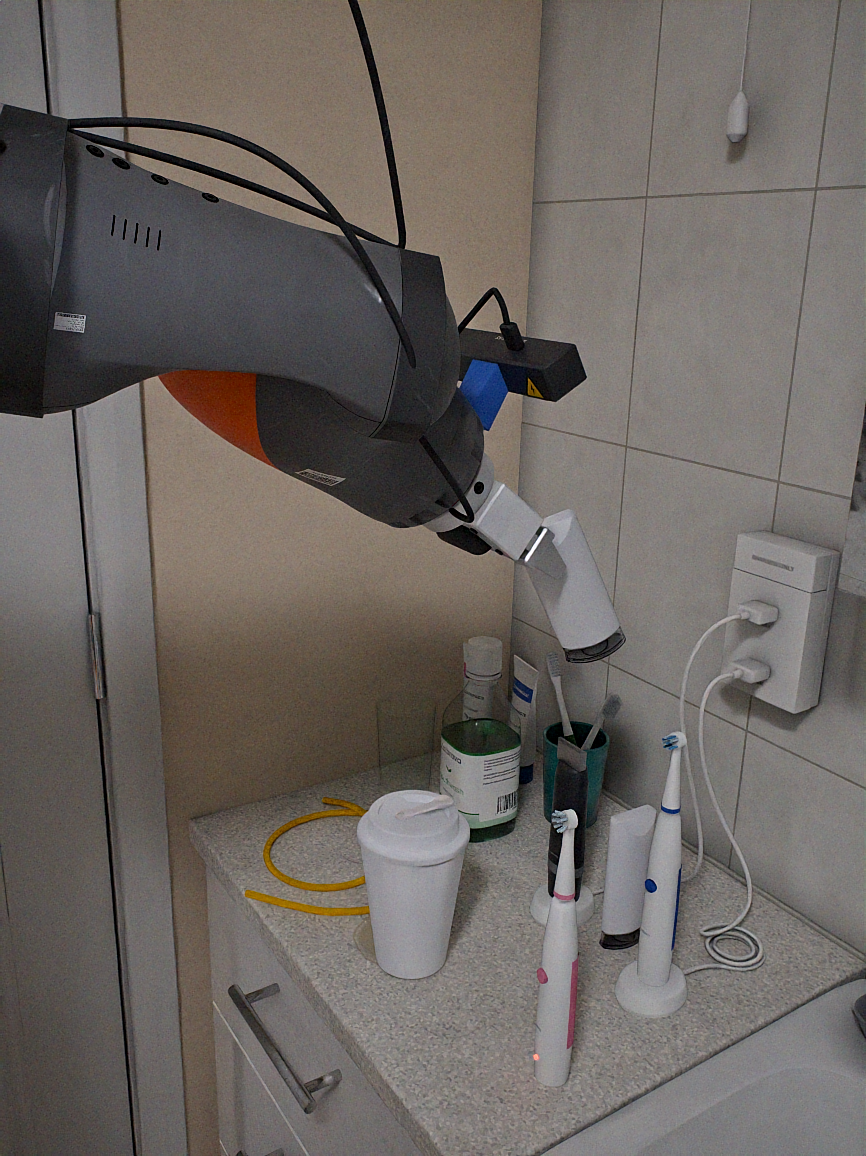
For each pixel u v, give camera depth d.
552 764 1.097
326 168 1.010
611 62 1.021
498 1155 0.706
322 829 1.103
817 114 0.837
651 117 0.987
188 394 0.564
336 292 0.495
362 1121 0.852
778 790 0.974
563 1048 0.754
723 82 0.911
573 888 0.723
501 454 1.225
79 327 0.443
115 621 1.002
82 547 0.979
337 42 0.982
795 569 0.878
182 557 1.035
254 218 0.486
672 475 1.032
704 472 0.995
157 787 1.074
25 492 0.936
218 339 0.471
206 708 1.096
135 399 0.953
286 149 0.983
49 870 1.049
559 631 0.787
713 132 0.928
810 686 0.905
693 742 1.061
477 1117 0.737
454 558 1.228
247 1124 1.131
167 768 1.090
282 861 1.043
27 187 0.412
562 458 1.173
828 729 0.916
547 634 1.245
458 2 1.040
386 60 1.014
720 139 0.922
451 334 0.561
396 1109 0.762
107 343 0.453
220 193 0.959
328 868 1.033
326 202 0.484
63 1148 1.147
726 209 0.928
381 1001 0.850
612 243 1.056
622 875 0.897
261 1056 1.054
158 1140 1.199
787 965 0.907
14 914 1.040
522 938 0.934
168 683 1.064
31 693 0.989
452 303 1.131
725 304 0.944
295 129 0.982
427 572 1.211
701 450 0.994
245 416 0.552
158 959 1.131
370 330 0.508
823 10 0.819
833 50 0.817
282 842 1.077
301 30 0.961
